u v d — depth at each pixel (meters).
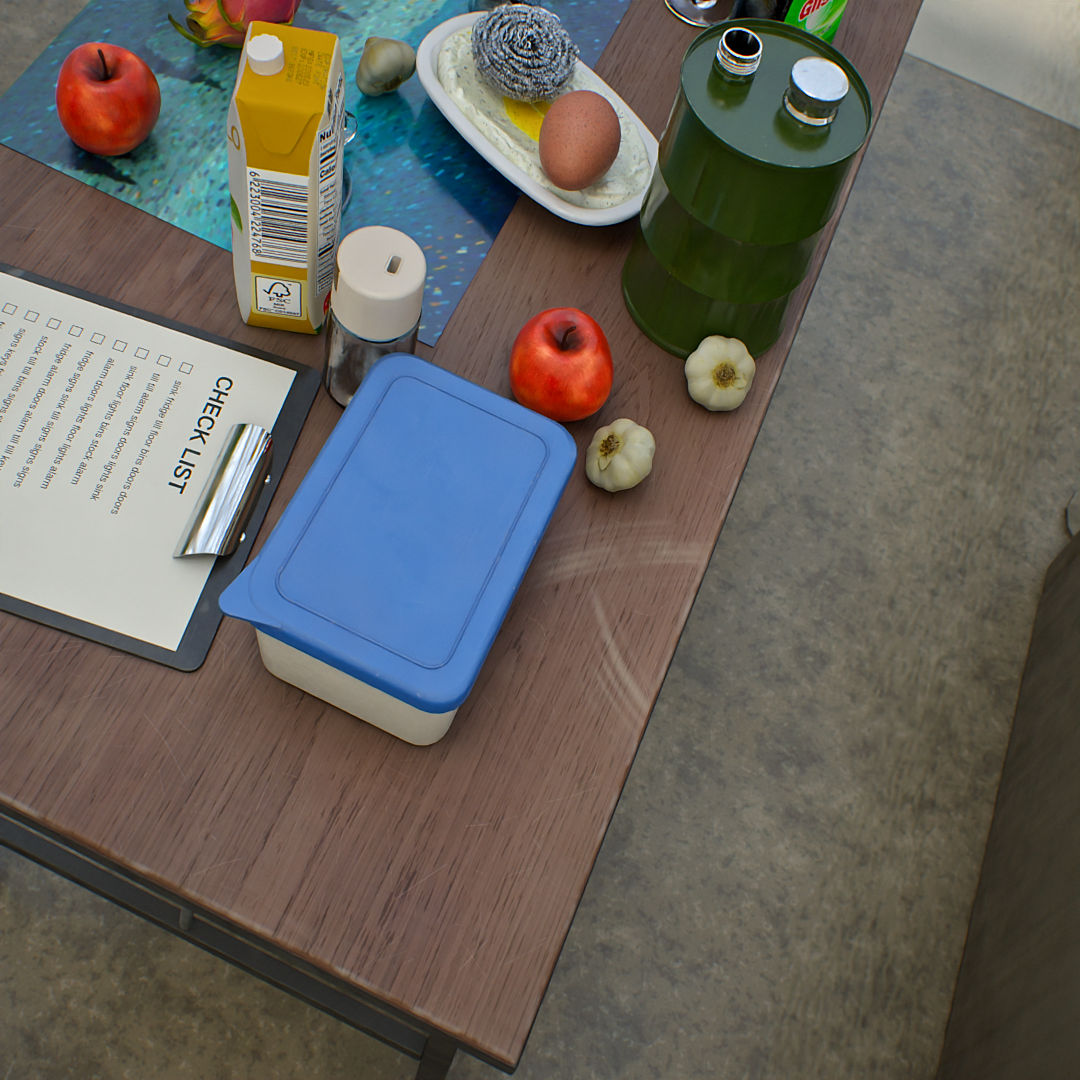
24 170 0.995
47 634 0.821
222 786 0.792
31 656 0.813
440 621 0.776
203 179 1.017
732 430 0.982
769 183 0.869
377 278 0.849
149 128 1.000
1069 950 1.274
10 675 0.805
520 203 1.058
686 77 0.889
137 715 0.805
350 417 0.835
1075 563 1.733
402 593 0.781
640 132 1.067
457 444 0.838
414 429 0.838
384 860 0.786
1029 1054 1.269
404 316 0.863
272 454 0.898
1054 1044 1.225
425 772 0.817
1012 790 1.619
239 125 0.807
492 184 1.062
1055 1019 1.244
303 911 0.764
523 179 1.020
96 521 0.858
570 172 0.985
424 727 0.793
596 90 1.079
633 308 1.014
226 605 0.760
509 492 0.827
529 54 1.036
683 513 0.939
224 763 0.799
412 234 1.024
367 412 0.839
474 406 0.854
